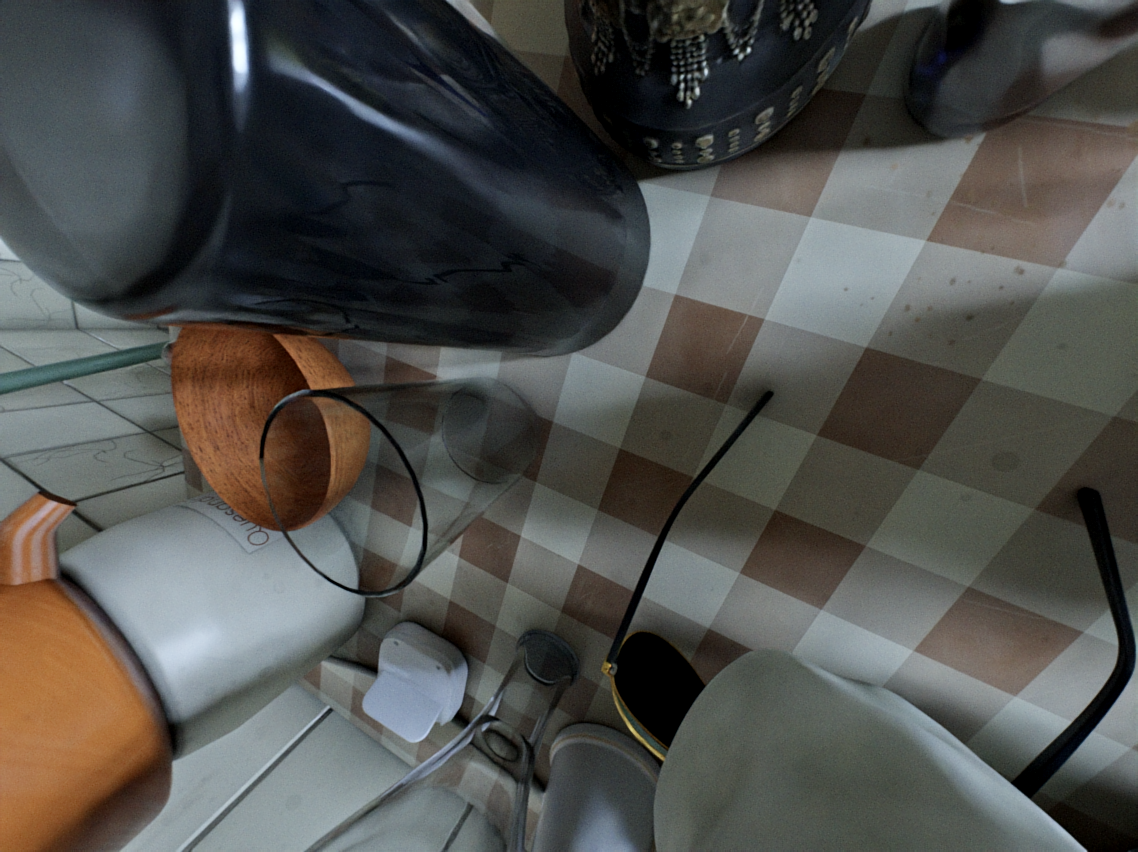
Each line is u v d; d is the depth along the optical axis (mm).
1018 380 129
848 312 141
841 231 136
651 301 164
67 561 192
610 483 193
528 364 192
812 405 153
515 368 195
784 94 108
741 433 150
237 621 204
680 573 192
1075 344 122
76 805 146
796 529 167
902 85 121
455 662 256
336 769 316
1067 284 120
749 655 72
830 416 151
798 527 166
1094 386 123
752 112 110
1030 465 134
